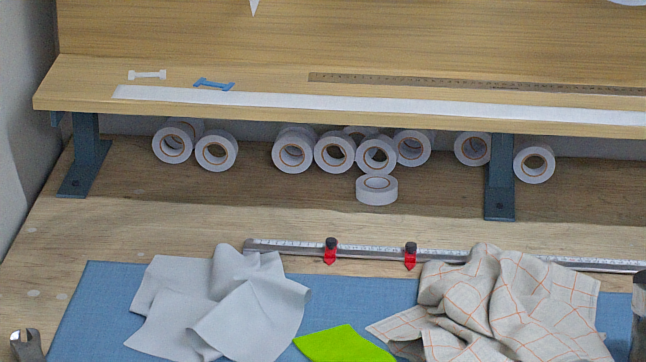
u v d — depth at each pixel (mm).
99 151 2232
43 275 1968
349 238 2052
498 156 2147
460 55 2066
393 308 1904
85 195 2142
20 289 1939
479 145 2259
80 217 2098
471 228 2077
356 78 2052
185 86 2030
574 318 1831
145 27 2093
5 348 1827
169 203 2132
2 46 2019
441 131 2274
